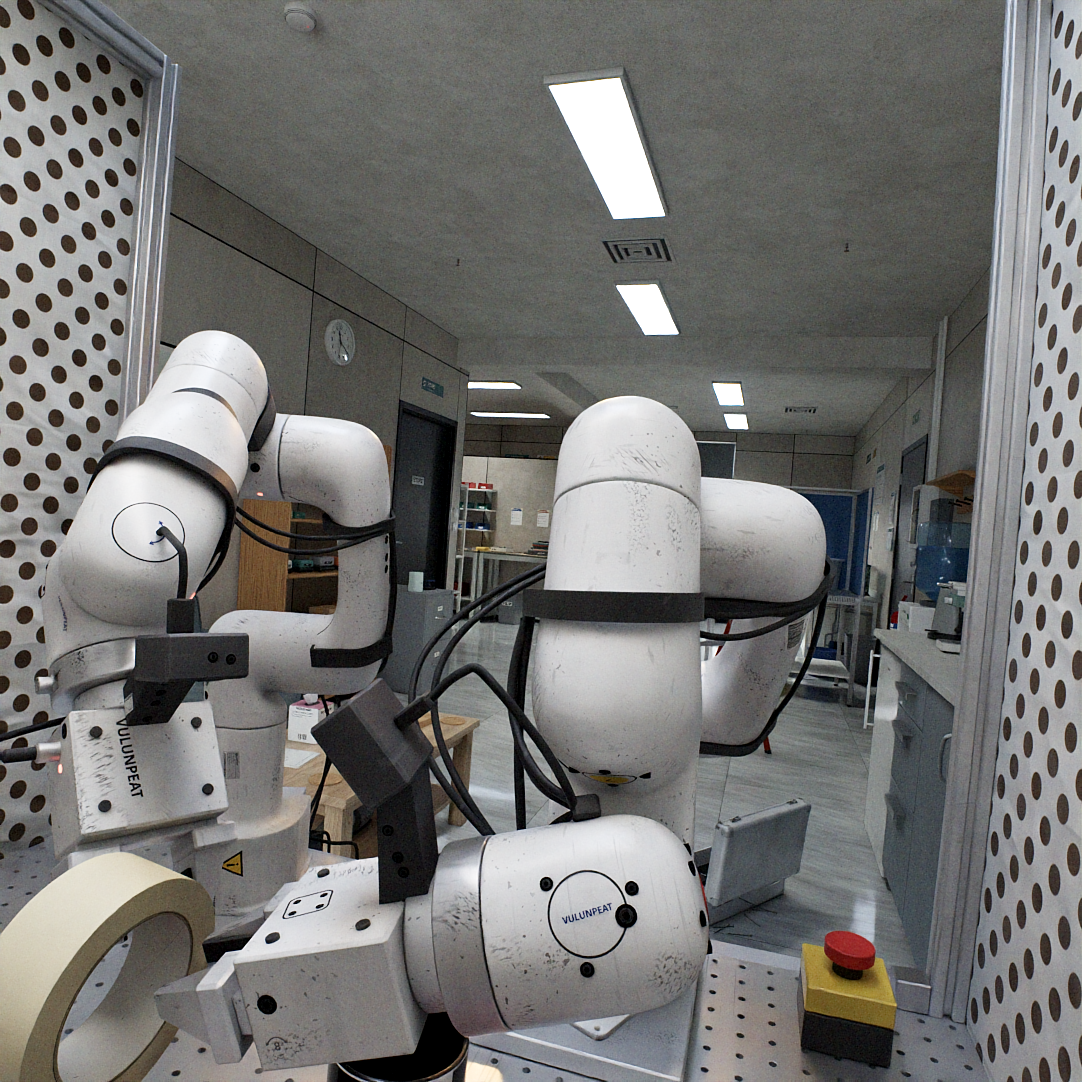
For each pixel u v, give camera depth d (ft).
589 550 1.128
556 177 11.224
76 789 1.188
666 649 1.047
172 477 1.388
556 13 7.540
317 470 2.068
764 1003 2.069
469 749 9.673
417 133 10.192
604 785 1.153
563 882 0.922
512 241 13.948
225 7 7.743
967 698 2.014
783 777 12.595
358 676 2.312
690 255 13.970
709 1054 1.843
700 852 8.646
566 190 11.641
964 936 2.015
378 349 17.590
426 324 19.828
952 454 15.092
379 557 2.217
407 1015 0.919
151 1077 1.617
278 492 2.110
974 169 9.915
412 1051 0.916
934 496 16.058
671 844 0.960
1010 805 1.859
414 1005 0.947
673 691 1.029
